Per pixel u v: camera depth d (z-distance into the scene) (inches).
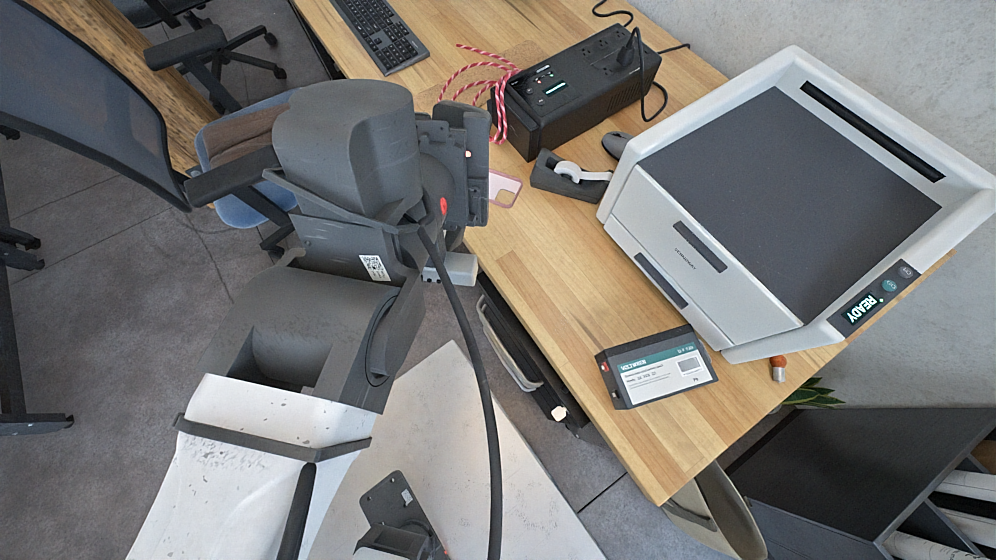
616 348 20.85
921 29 22.05
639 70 27.53
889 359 34.85
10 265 57.70
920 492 26.42
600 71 27.51
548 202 27.76
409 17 36.61
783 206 18.65
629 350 20.79
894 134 19.17
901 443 31.65
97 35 39.71
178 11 58.60
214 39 41.30
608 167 28.82
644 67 27.62
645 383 20.07
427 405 21.83
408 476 20.42
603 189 25.69
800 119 21.51
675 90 31.71
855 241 17.92
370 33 34.99
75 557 45.14
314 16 37.13
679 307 22.15
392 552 14.09
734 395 22.08
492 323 40.11
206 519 4.72
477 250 26.39
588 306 24.51
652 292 24.75
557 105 26.33
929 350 31.41
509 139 29.43
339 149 5.49
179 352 54.60
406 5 37.34
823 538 30.38
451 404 21.81
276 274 6.63
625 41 28.68
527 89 26.86
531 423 49.28
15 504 47.58
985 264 25.35
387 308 6.81
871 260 17.48
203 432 5.13
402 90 6.81
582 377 22.76
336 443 5.65
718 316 20.37
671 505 38.35
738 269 17.19
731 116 21.36
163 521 4.78
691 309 22.22
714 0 30.85
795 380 22.30
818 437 39.91
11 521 46.86
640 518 44.77
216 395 5.46
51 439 50.48
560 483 46.47
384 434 21.29
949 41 21.40
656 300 24.52
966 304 27.48
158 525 4.76
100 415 51.49
